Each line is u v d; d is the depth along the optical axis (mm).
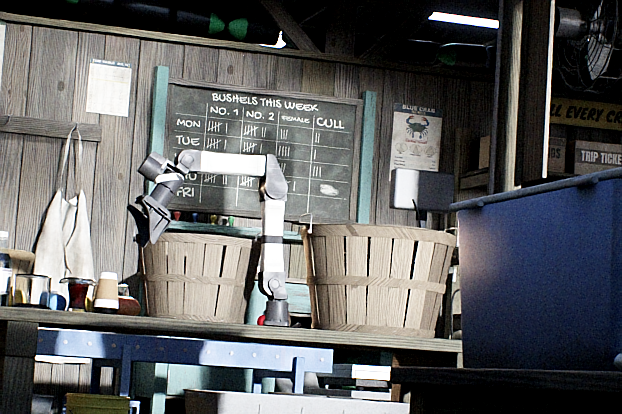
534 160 6190
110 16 12683
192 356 6259
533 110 6239
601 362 2334
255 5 12477
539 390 2321
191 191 8643
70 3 8737
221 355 6293
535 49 6273
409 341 4584
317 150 8871
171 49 8706
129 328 4351
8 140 8410
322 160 8875
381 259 4639
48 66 8502
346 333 4530
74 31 8558
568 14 6384
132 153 8600
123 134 8593
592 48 6446
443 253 4738
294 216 8790
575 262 2418
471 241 2780
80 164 8433
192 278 4559
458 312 8987
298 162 8833
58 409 8378
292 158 8825
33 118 8436
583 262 2394
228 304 4603
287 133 8827
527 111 6289
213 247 4564
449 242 4747
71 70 8537
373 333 4650
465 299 2797
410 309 4674
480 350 2733
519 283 2597
